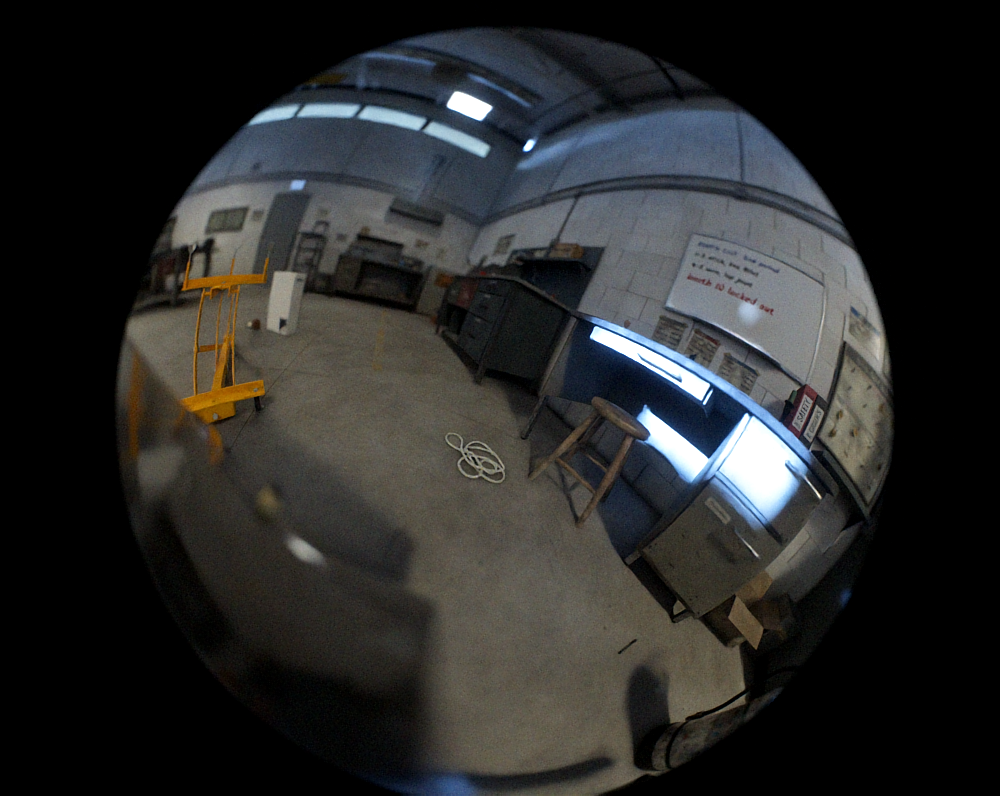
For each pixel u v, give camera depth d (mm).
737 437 415
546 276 2082
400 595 177
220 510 63
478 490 789
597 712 156
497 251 3081
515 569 551
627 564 674
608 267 1489
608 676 262
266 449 446
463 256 4201
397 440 829
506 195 3145
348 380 1025
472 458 940
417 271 3450
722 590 313
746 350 701
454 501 697
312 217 2009
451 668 248
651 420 1198
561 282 1904
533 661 305
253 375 628
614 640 375
